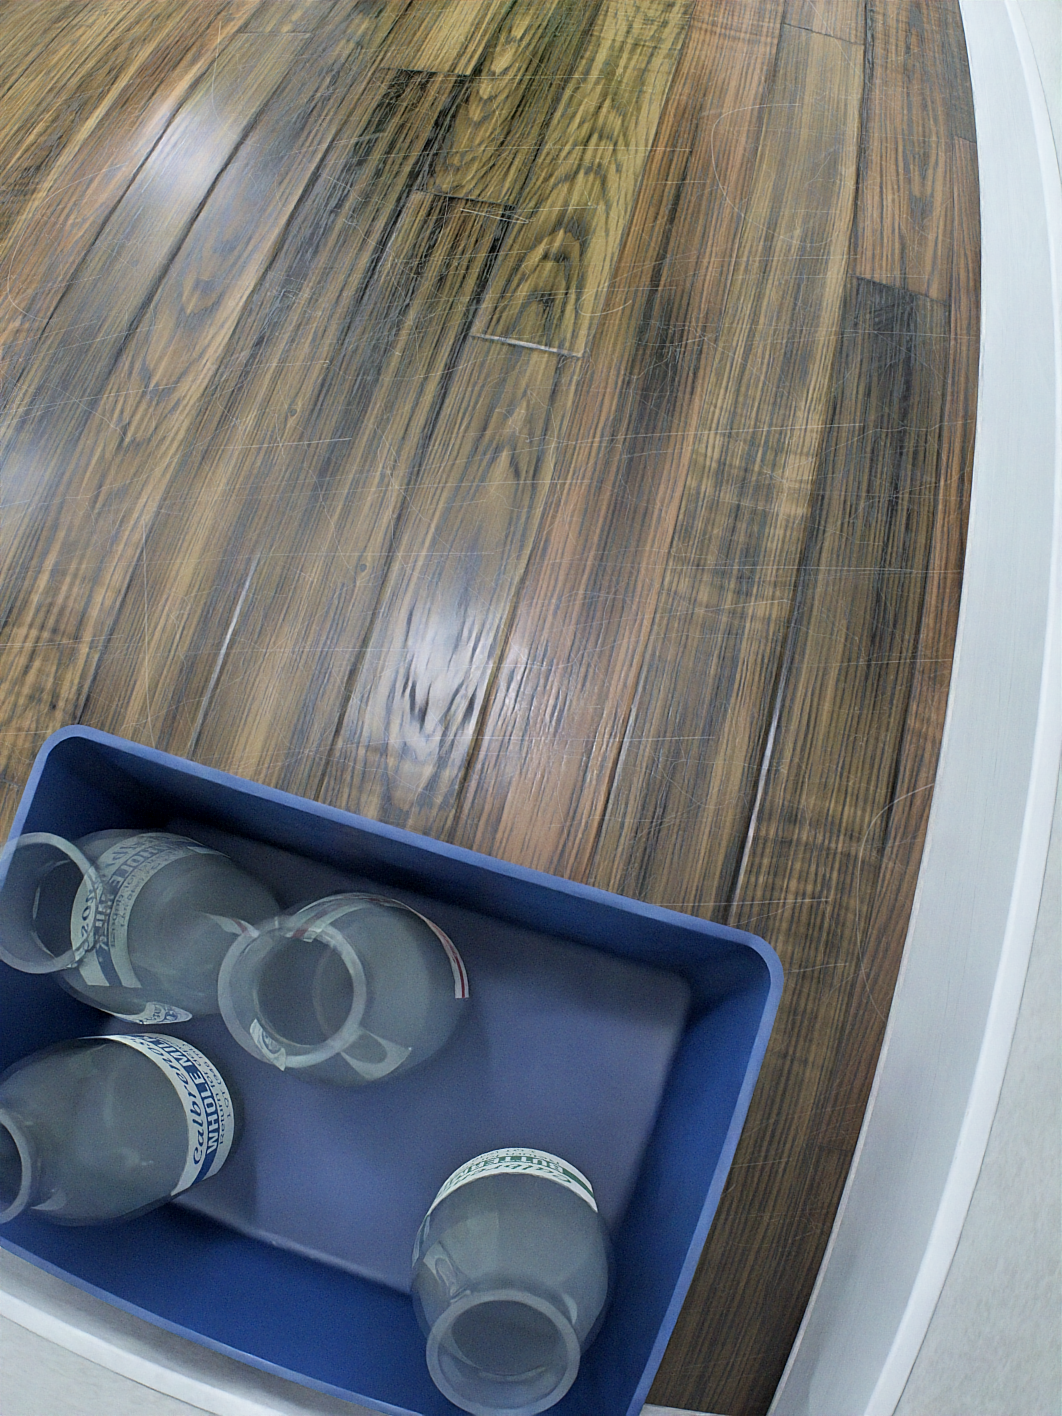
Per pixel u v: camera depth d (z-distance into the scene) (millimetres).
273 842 581
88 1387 367
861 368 669
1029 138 582
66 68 800
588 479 651
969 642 596
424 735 613
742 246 698
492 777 605
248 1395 399
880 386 665
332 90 758
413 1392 401
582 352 676
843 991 567
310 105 753
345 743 613
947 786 578
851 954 572
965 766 554
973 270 692
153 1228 495
